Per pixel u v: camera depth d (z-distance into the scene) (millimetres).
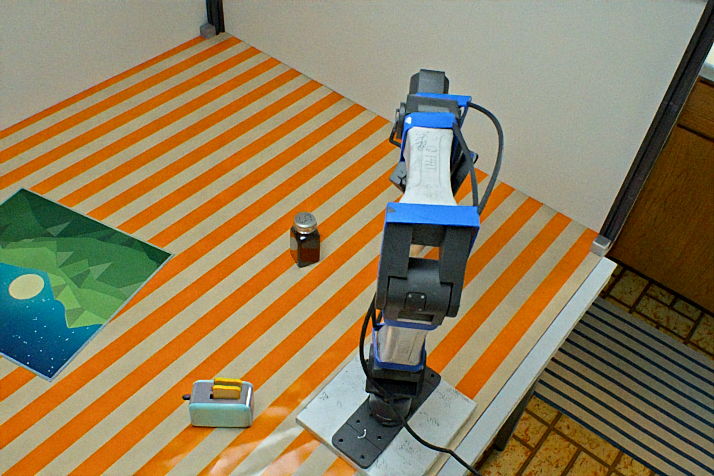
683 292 2351
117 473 971
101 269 1215
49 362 1080
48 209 1301
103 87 1578
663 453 2056
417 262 740
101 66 1567
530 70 1281
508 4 1234
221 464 994
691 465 2037
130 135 1472
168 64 1664
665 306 2460
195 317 1165
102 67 1571
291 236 1233
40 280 1186
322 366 1120
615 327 2368
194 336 1139
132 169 1400
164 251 1256
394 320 782
